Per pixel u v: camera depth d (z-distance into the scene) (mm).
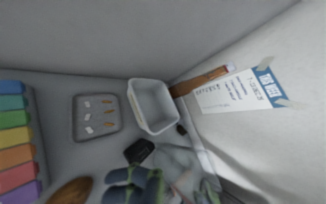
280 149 192
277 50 170
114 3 87
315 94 149
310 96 153
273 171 207
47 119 132
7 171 86
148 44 150
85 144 150
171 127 323
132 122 225
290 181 189
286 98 172
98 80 206
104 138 172
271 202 221
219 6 117
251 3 125
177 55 207
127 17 102
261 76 192
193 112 354
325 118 146
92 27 102
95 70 183
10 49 103
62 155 129
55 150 126
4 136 92
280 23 162
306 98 156
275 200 214
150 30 126
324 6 130
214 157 320
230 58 228
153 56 187
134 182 73
